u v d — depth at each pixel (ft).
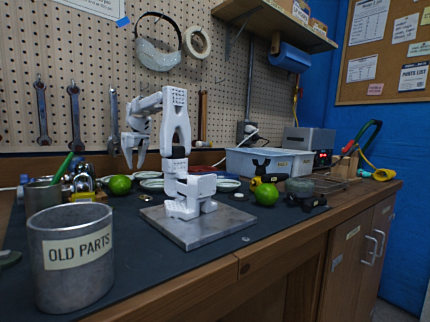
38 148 2.010
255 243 1.226
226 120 3.398
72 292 0.696
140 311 0.770
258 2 2.583
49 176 1.904
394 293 4.693
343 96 5.166
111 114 2.231
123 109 2.418
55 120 2.055
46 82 1.970
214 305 1.165
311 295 2.072
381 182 3.030
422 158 4.201
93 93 2.214
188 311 1.052
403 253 4.526
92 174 1.664
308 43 3.690
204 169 3.176
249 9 2.742
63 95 2.063
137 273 0.912
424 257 4.279
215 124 3.268
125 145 1.849
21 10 1.797
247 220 1.383
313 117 5.218
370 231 2.679
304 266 2.107
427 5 3.983
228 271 1.040
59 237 0.654
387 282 4.776
